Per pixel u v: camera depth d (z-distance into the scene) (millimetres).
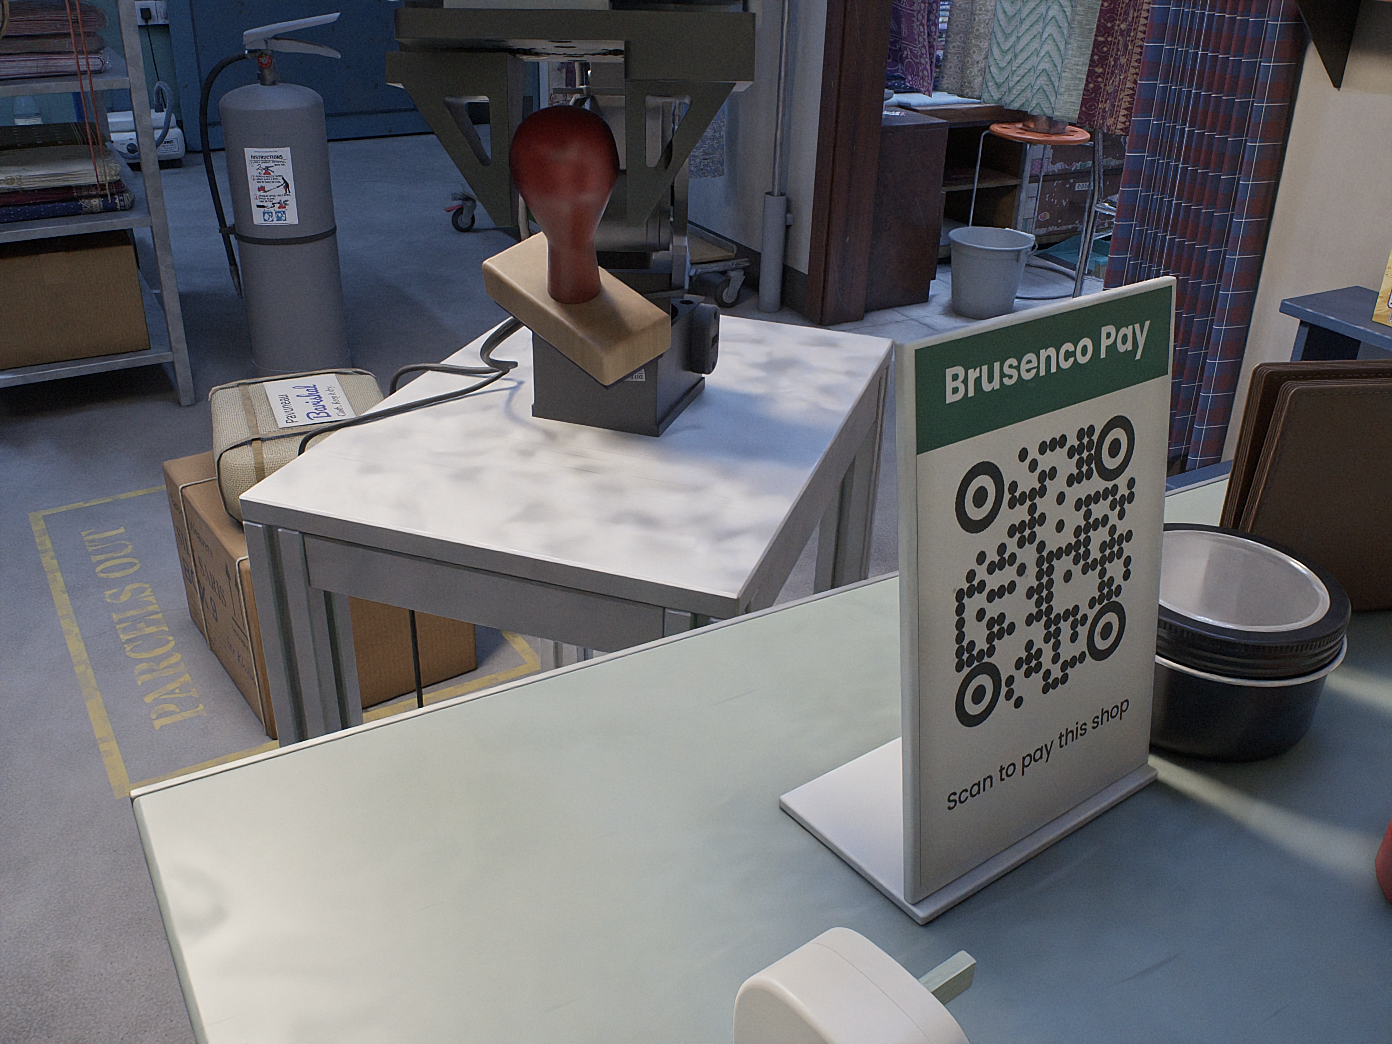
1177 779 385
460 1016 296
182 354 2504
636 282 765
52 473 2254
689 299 835
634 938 321
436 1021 295
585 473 742
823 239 3038
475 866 342
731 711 410
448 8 293
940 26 3936
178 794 363
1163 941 324
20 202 2285
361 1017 295
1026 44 2742
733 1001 303
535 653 1786
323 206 2500
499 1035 292
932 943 322
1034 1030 298
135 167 4552
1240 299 2026
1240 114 1917
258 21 4699
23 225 2284
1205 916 333
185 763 1540
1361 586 466
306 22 2356
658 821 361
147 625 1816
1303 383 419
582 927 323
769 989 245
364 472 734
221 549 1535
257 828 352
